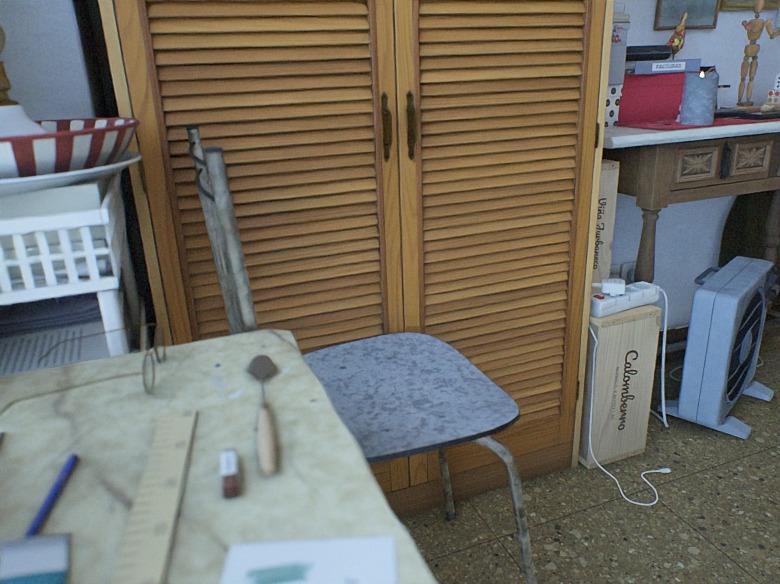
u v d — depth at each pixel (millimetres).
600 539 1286
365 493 436
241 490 445
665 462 1523
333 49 1013
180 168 979
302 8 974
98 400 579
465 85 1115
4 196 688
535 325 1347
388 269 1164
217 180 640
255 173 1022
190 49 941
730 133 1421
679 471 1487
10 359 774
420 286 1198
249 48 970
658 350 1844
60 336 839
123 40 894
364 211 1114
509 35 1112
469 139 1146
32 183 674
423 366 1081
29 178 660
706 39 1801
